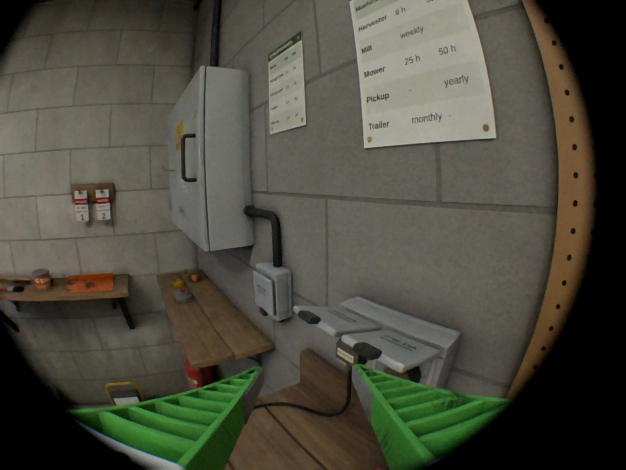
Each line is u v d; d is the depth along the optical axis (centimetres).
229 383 10.0
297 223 58.7
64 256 106.3
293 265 60.8
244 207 76.5
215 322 83.1
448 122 28.6
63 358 97.7
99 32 110.6
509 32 19.2
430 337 27.1
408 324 31.4
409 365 20.4
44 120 99.1
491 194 24.5
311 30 50.3
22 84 88.5
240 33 81.7
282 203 63.5
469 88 25.4
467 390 23.6
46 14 89.0
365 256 42.2
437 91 29.4
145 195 131.2
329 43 46.2
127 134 125.2
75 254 109.9
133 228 127.7
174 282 111.6
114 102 120.2
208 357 62.6
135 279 127.2
